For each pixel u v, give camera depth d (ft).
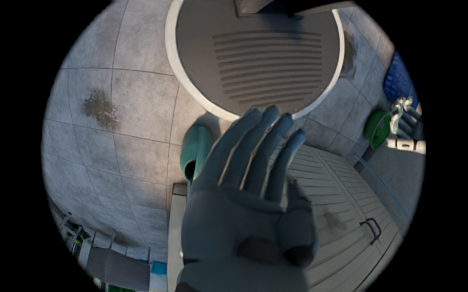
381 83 2.077
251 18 0.802
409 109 0.397
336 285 0.572
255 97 1.223
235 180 0.361
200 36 0.849
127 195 2.940
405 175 2.009
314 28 0.855
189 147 1.832
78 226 3.917
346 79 2.014
